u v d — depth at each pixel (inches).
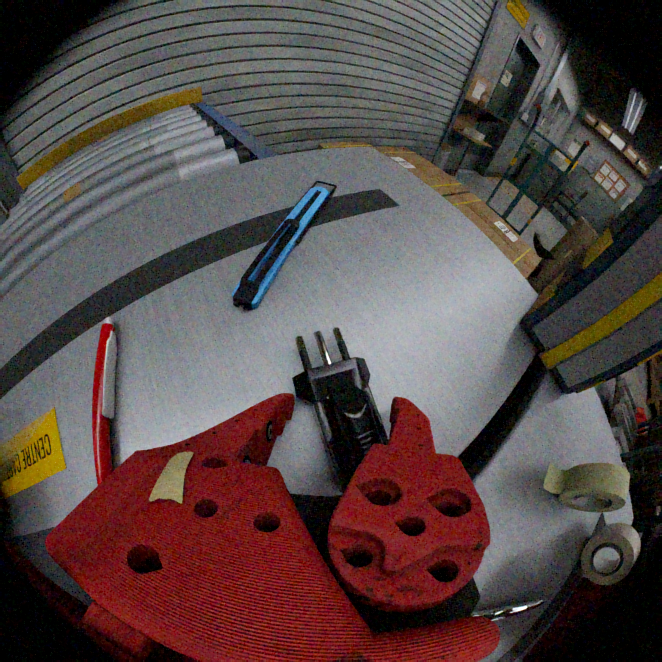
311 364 4.69
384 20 21.53
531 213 98.47
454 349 5.33
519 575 2.59
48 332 3.72
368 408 3.38
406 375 4.86
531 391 5.44
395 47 29.16
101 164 8.85
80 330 4.03
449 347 5.33
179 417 3.79
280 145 44.96
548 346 5.24
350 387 3.90
